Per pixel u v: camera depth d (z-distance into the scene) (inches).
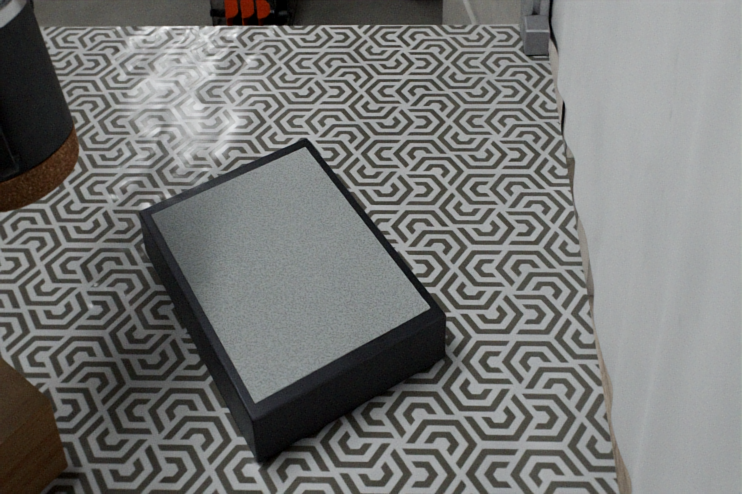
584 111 34.90
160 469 29.25
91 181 38.56
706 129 20.40
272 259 32.69
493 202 36.98
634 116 27.36
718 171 20.08
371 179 38.11
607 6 31.48
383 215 36.67
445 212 36.67
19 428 27.31
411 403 30.64
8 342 32.90
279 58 44.07
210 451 29.64
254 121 40.91
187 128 40.72
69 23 118.09
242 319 30.88
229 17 113.33
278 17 114.47
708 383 20.38
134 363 32.10
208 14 118.52
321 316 30.86
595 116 33.53
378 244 33.02
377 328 30.44
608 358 31.08
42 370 32.02
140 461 29.47
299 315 30.92
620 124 28.84
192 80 43.10
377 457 29.31
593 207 34.04
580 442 29.45
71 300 34.15
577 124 37.92
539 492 28.31
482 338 32.38
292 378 29.19
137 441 29.97
